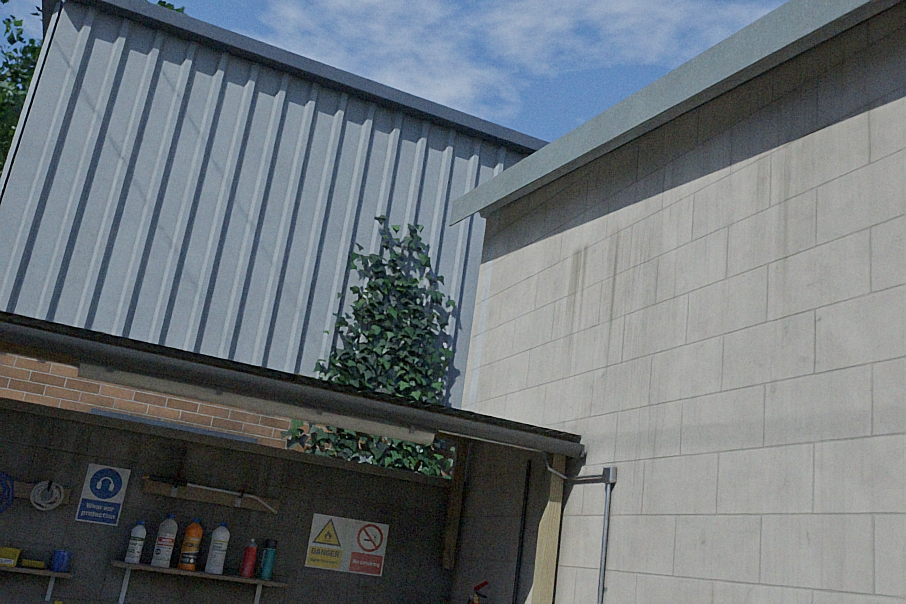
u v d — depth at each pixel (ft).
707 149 12.124
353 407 11.769
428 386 22.655
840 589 8.362
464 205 18.609
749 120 11.414
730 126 11.763
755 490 9.707
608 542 12.031
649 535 11.240
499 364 16.704
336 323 22.145
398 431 12.359
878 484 8.254
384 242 23.092
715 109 12.179
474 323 18.340
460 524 16.578
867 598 8.066
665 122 13.317
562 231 15.612
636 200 13.535
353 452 21.463
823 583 8.560
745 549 9.630
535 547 13.808
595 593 12.022
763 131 11.095
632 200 13.645
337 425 12.114
